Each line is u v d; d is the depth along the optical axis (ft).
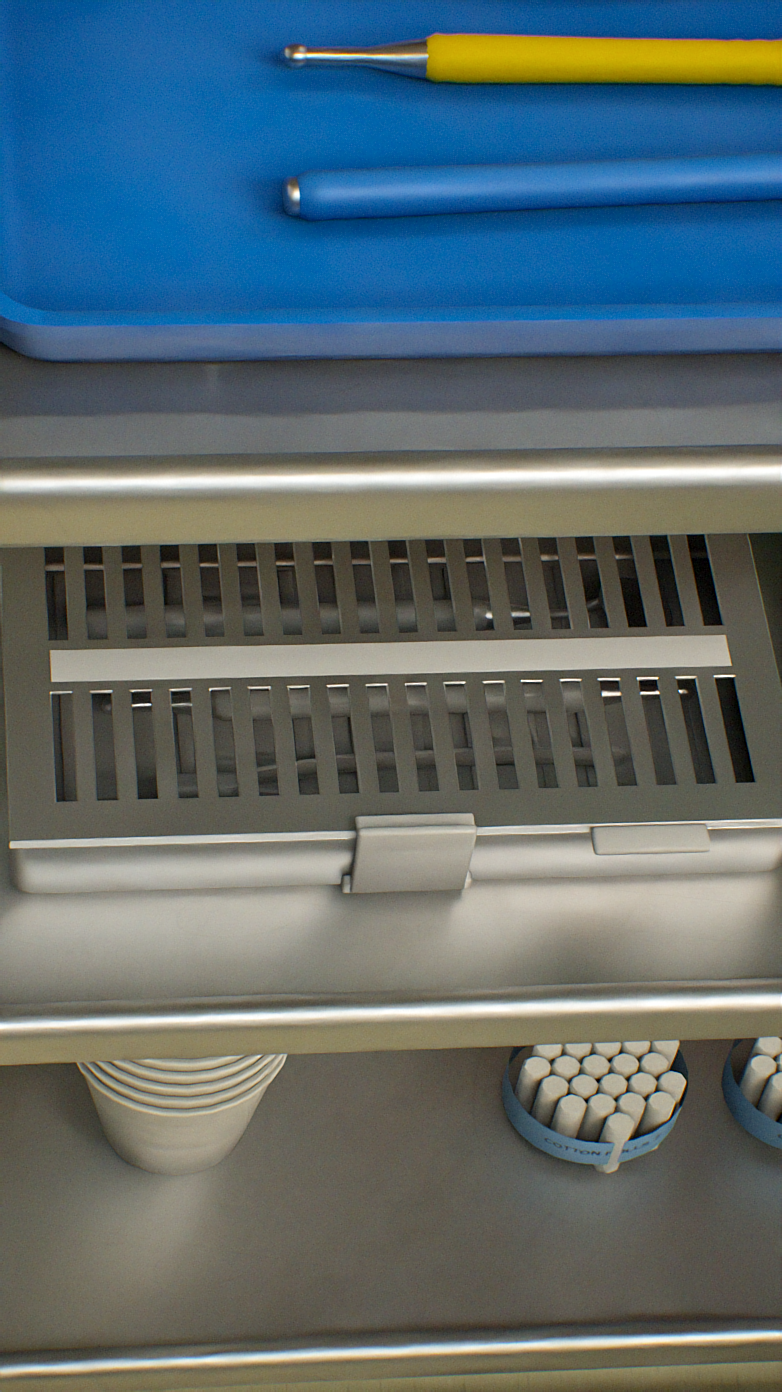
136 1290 3.629
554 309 2.145
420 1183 3.734
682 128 2.340
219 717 2.980
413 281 2.229
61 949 2.854
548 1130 3.689
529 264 2.247
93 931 2.867
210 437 2.139
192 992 2.836
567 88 2.357
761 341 2.192
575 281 2.240
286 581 3.105
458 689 2.996
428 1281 3.661
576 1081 3.692
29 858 2.819
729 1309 3.667
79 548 2.992
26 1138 3.733
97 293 2.201
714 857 2.917
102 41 2.351
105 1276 3.636
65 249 2.224
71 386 2.158
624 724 3.034
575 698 3.004
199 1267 3.651
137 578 3.099
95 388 2.158
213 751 2.863
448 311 2.137
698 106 2.355
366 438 2.149
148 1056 2.789
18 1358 3.506
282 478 2.047
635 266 2.253
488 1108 3.800
